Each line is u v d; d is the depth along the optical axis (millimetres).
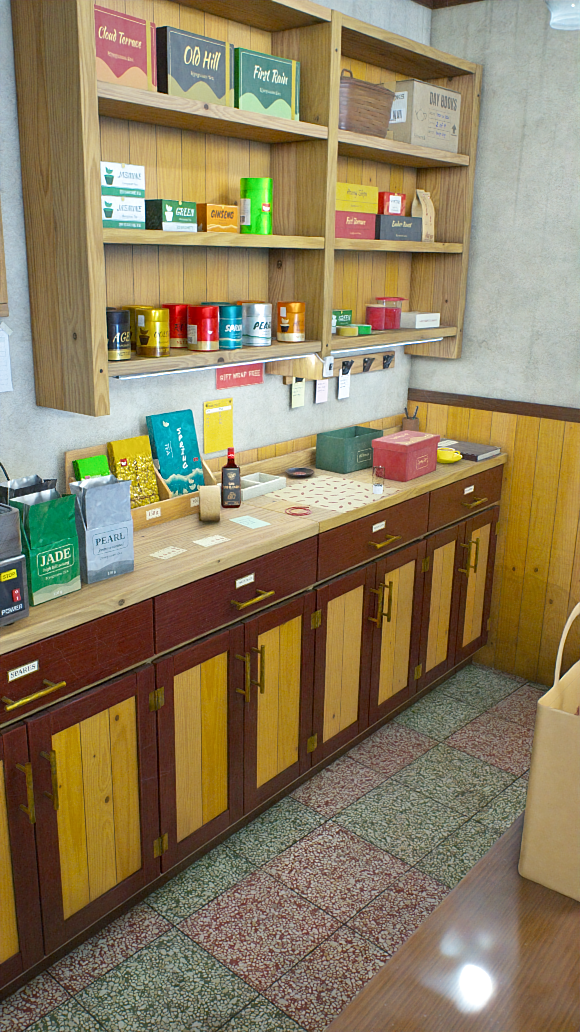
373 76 2931
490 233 3180
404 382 3497
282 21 2395
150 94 1961
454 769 2848
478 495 3177
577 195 2957
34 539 1768
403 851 2450
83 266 1928
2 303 2006
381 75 2965
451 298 3267
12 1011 1910
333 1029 829
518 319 3183
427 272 3307
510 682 3439
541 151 3001
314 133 2425
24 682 1719
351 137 2557
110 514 1930
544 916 976
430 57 2796
